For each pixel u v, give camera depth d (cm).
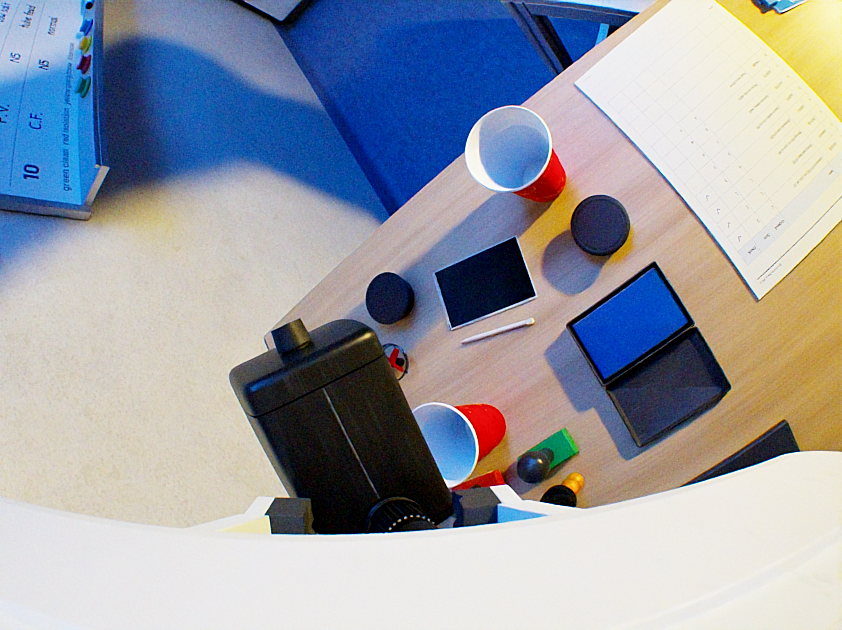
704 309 39.8
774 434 34.2
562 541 6.2
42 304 42.7
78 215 52.1
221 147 91.1
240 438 56.3
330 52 167.8
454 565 5.8
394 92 150.9
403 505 11.9
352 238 112.1
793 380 34.4
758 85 35.5
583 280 46.3
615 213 42.6
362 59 159.0
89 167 52.6
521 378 49.4
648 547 5.5
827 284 32.6
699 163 39.7
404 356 54.1
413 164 146.1
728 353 38.3
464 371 52.9
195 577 5.2
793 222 34.5
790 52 33.0
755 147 36.3
